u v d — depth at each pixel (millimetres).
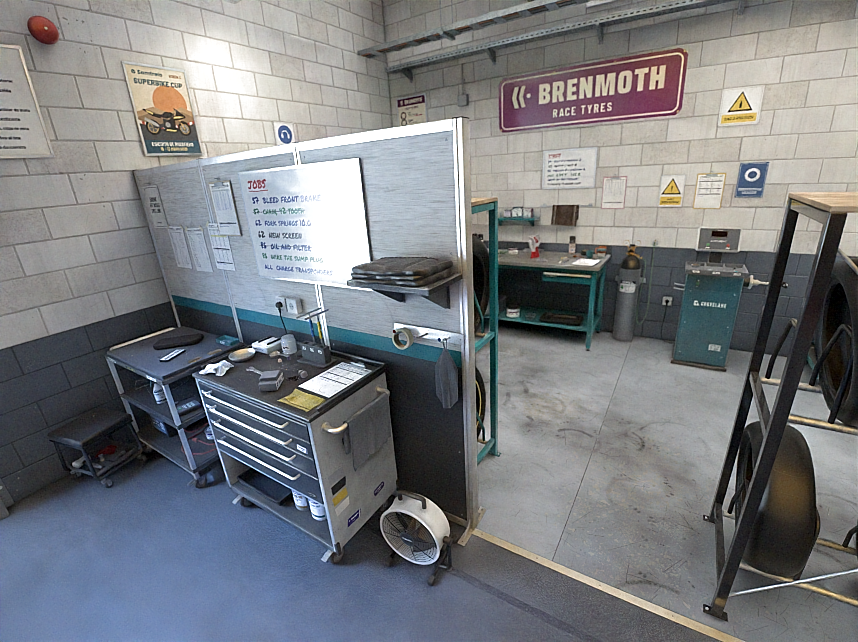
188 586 1891
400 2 4545
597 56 3723
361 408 1873
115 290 2818
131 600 1829
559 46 3861
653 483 2345
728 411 2962
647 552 1922
